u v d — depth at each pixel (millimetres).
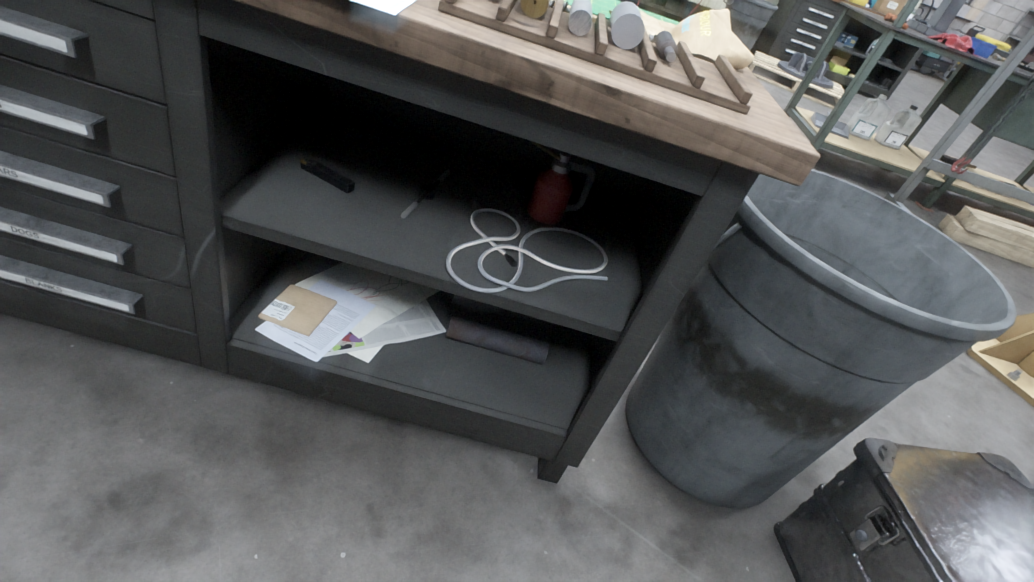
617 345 945
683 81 702
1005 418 2003
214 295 967
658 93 670
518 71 641
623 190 1325
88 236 906
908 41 3134
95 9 687
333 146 1149
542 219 1144
